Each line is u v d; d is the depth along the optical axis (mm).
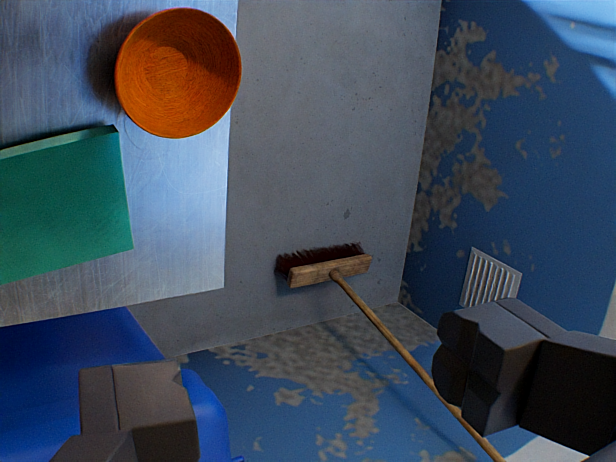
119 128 499
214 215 591
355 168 1784
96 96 474
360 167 1794
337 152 1722
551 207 1475
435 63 1788
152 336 1612
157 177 539
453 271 1860
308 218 1760
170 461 62
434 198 1895
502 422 84
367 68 1660
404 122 1822
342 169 1758
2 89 421
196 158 555
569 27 1306
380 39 1643
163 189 548
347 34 1575
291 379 1629
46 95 447
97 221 491
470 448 1379
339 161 1739
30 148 431
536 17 1396
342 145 1722
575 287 1431
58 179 451
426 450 1369
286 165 1640
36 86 439
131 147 513
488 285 1720
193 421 62
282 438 1382
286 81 1532
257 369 1661
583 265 1400
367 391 1601
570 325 1457
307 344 1817
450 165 1806
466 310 90
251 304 1768
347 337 1878
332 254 1796
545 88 1425
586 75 1295
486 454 1355
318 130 1653
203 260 605
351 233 1882
